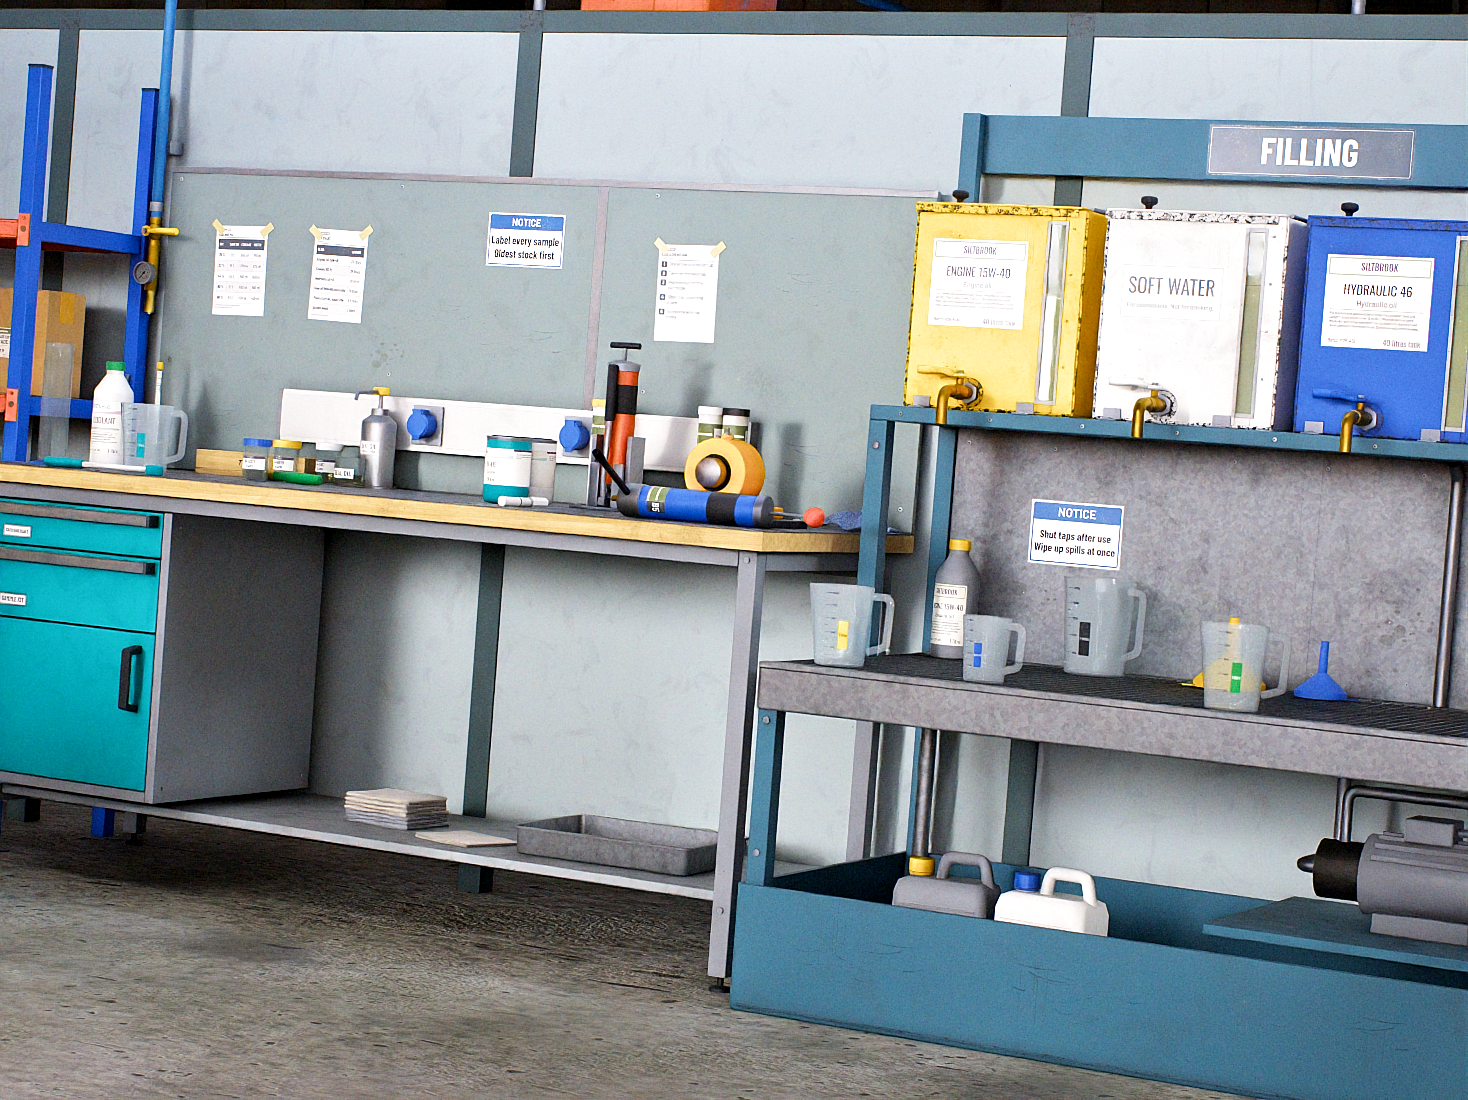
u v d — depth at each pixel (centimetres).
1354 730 537.2
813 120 677.2
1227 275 593.0
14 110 779.1
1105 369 604.2
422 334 718.4
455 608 718.7
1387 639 611.0
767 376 677.5
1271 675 621.8
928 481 664.3
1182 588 630.4
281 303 736.6
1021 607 646.4
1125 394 602.3
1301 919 585.3
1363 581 613.3
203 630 683.2
